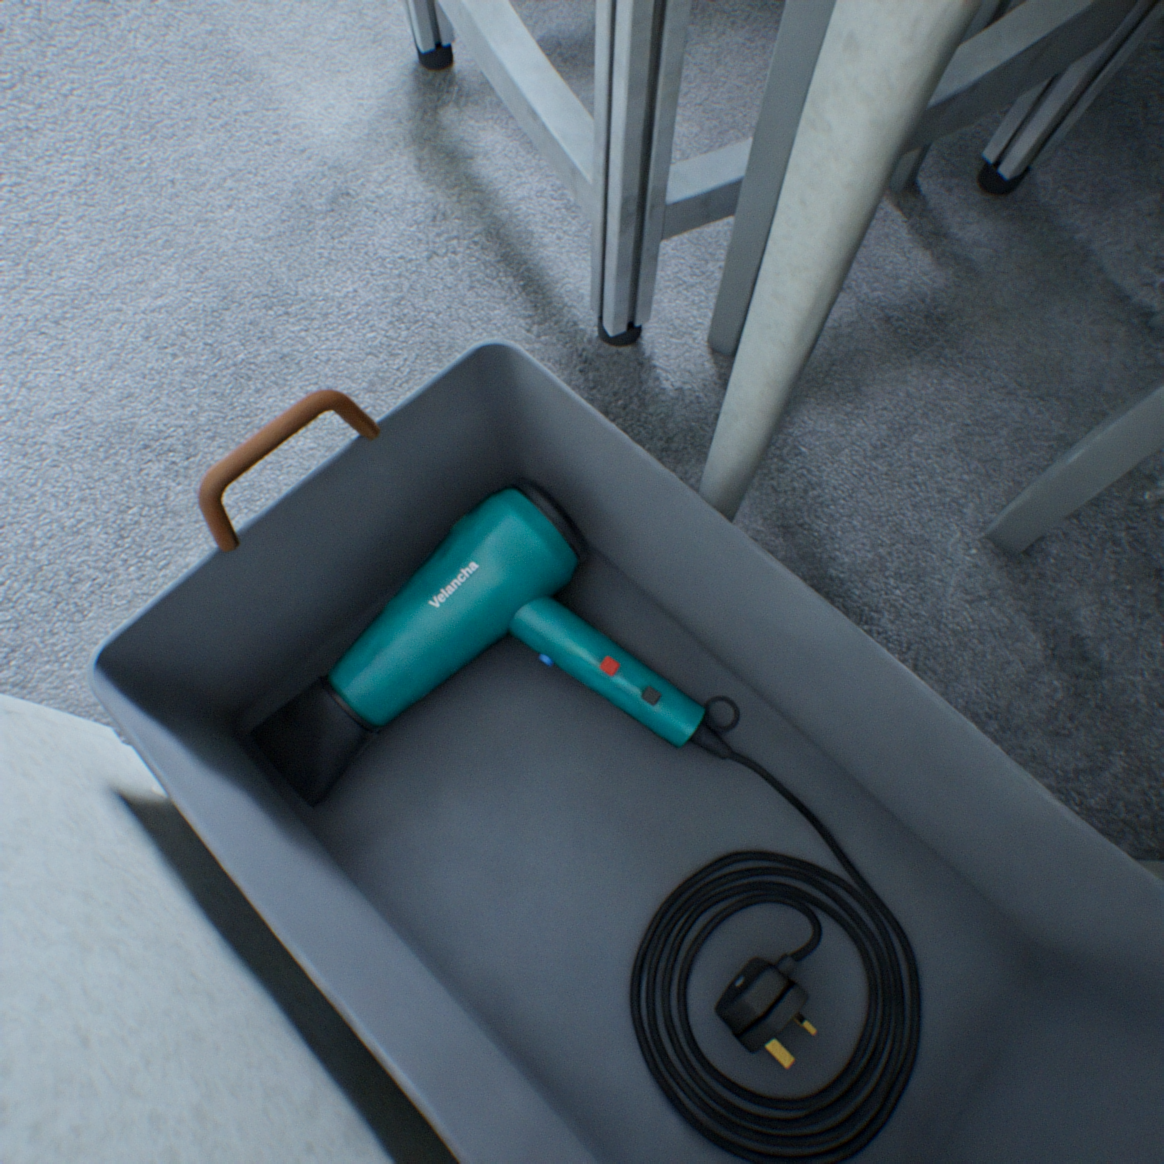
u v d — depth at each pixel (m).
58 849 0.293
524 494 0.483
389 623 0.471
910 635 0.540
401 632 0.466
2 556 0.564
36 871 0.272
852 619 0.545
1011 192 0.700
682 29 0.395
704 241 0.678
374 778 0.499
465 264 0.668
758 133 0.445
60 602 0.550
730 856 0.476
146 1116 0.231
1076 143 0.719
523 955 0.460
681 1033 0.443
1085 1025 0.404
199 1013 0.285
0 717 0.339
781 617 0.408
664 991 0.447
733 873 0.472
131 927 0.292
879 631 0.541
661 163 0.471
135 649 0.380
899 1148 0.422
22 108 0.729
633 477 0.423
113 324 0.647
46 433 0.605
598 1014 0.447
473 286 0.659
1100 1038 0.393
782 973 0.415
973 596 0.551
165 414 0.611
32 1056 0.219
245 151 0.726
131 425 0.608
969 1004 0.448
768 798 0.494
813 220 0.271
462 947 0.461
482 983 0.454
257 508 0.579
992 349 0.635
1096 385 0.622
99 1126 0.219
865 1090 0.431
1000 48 0.558
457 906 0.470
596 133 0.467
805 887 0.474
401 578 0.549
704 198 0.520
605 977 0.455
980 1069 0.434
